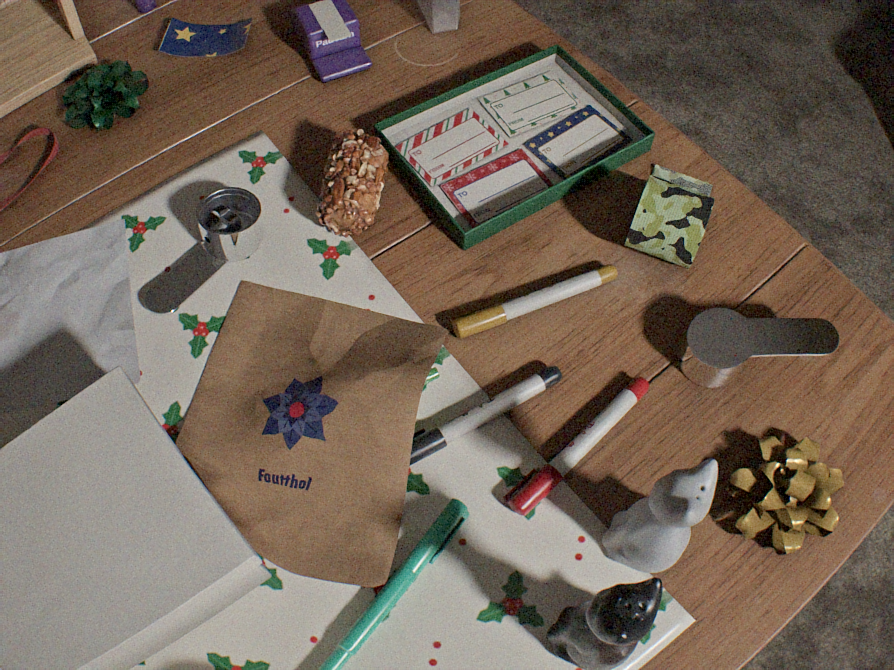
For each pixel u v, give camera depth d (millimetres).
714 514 454
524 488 453
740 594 420
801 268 568
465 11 738
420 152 623
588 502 460
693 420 494
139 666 378
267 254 566
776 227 591
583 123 647
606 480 469
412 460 465
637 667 393
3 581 340
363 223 561
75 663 317
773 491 434
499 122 645
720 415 496
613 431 490
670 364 522
